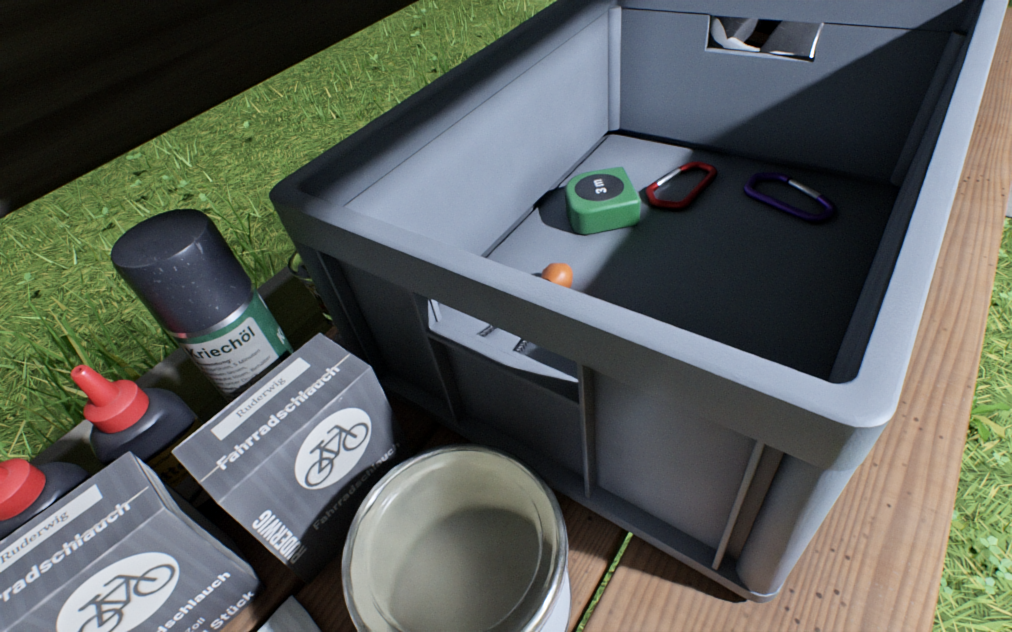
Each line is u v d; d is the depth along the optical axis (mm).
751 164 530
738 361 180
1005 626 472
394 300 311
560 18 454
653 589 291
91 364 851
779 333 384
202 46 446
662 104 550
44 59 370
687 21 486
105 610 246
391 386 386
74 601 232
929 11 388
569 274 426
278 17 489
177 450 266
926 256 202
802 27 502
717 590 287
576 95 517
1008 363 648
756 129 512
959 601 489
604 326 200
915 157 404
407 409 395
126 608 254
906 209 250
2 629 216
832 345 371
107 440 287
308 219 285
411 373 370
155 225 281
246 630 304
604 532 316
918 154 371
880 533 296
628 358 202
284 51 504
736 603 282
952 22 385
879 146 462
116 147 421
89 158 409
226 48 462
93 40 388
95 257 1064
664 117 558
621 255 463
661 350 189
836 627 269
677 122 553
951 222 455
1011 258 761
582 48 498
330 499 304
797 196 487
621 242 475
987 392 626
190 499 334
